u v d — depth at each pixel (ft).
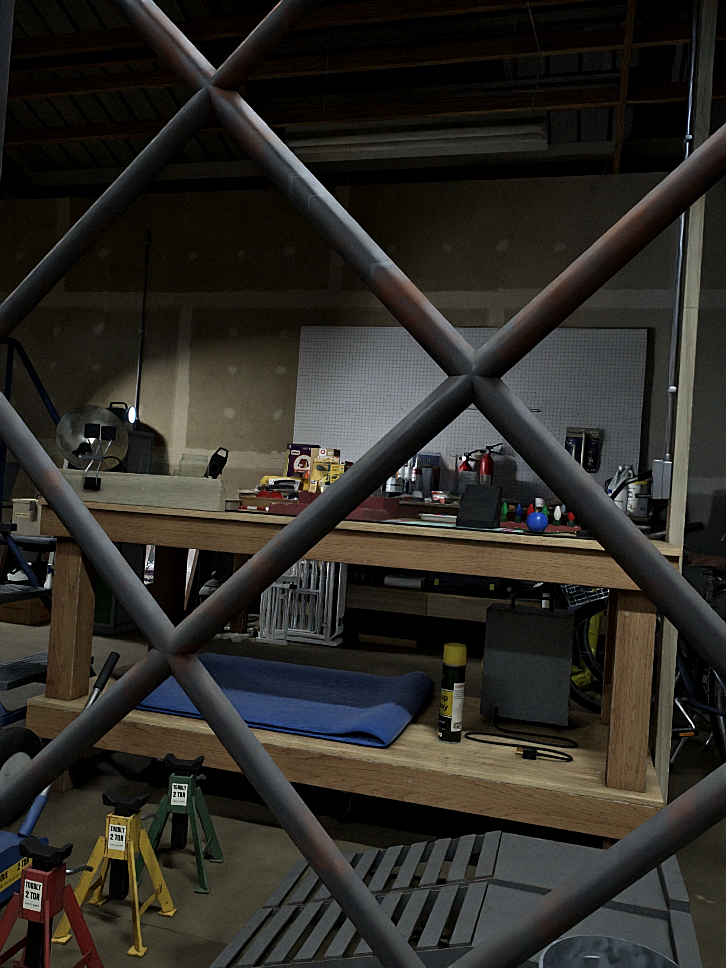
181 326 19.943
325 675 8.618
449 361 0.307
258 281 19.406
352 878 0.312
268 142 0.330
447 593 15.298
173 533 7.094
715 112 16.536
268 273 19.340
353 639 16.306
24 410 21.142
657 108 16.664
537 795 6.170
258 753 0.324
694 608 0.279
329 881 0.310
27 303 0.362
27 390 21.135
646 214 0.286
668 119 16.890
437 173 18.736
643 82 14.288
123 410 15.431
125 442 7.903
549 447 0.295
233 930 5.373
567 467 0.293
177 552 9.285
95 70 18.014
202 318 19.790
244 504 8.671
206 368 19.719
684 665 9.684
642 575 0.285
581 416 17.157
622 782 6.120
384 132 11.678
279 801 0.317
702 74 6.952
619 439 16.929
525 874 5.335
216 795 7.675
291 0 0.328
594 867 0.288
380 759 6.518
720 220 16.586
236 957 5.068
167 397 19.990
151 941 5.180
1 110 0.474
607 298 17.158
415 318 0.309
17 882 5.537
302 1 0.330
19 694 10.666
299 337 19.070
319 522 0.318
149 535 7.159
